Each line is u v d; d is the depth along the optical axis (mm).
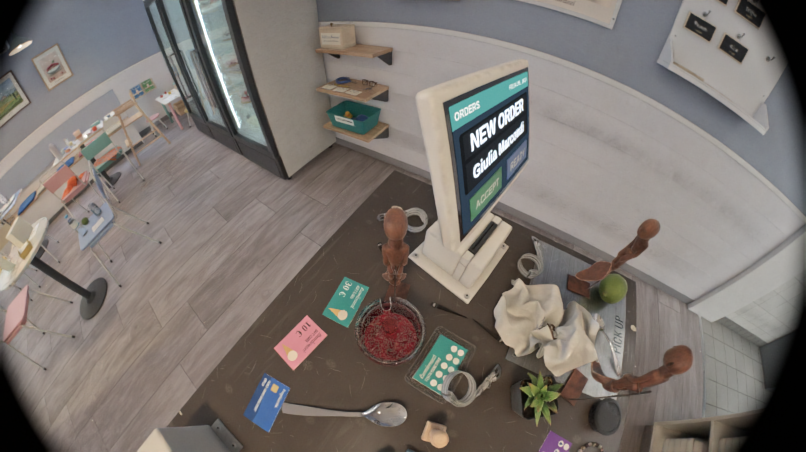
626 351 318
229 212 1741
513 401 287
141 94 2534
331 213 1743
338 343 369
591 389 286
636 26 583
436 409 299
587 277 371
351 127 1703
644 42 602
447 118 192
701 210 780
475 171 249
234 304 1258
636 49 645
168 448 144
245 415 273
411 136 1780
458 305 414
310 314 400
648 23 540
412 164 1974
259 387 307
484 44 1061
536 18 834
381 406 299
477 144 237
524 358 341
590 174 1170
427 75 1370
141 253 1431
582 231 1435
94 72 1733
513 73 261
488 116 239
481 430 272
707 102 530
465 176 237
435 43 1197
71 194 1311
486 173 269
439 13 1062
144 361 919
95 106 1933
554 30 826
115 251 1413
